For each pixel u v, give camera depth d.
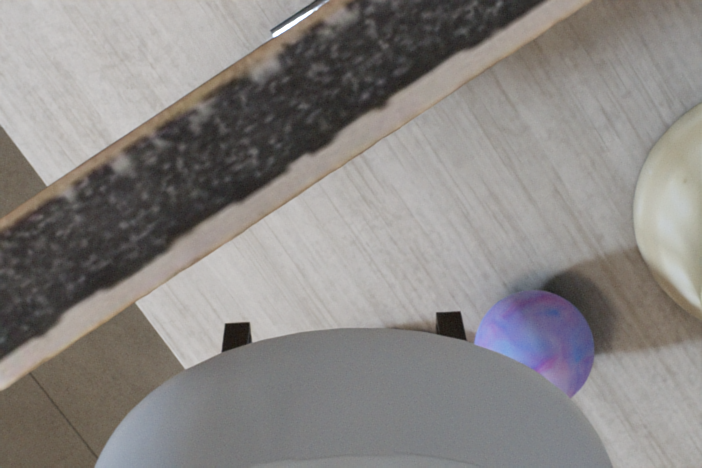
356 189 0.404
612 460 0.426
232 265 0.428
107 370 1.522
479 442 0.155
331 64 0.213
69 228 0.213
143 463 0.162
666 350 0.403
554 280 0.401
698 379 0.405
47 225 0.213
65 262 0.213
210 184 0.213
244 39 0.391
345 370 0.166
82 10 0.399
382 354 0.170
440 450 0.152
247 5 0.385
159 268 0.213
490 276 0.406
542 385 0.177
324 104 0.213
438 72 0.215
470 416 0.160
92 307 0.214
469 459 0.151
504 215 0.396
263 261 0.424
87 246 0.213
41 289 0.213
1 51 0.413
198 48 0.396
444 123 0.387
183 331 0.445
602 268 0.396
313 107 0.213
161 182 0.212
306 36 0.212
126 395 1.532
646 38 0.361
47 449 1.601
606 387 0.414
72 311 0.214
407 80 0.214
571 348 0.377
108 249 0.213
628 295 0.398
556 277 0.401
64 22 0.403
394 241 0.409
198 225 0.213
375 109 0.214
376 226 0.408
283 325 0.434
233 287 0.432
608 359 0.409
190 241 0.213
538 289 0.404
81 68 0.409
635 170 0.379
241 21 0.388
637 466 0.424
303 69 0.213
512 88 0.377
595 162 0.381
